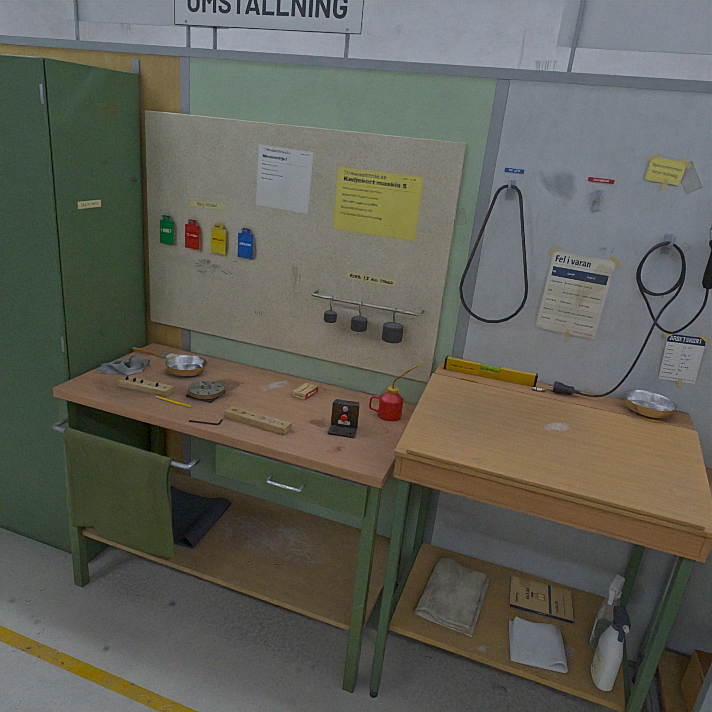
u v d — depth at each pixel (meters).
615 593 1.823
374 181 1.984
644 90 1.670
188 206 2.254
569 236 1.852
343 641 2.219
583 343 1.936
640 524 1.479
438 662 2.171
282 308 2.250
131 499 1.985
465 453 1.636
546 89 1.751
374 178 1.981
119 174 2.182
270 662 2.102
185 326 2.429
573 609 2.070
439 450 1.643
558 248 1.865
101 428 2.375
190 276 2.347
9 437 2.344
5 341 2.188
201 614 2.274
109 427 2.420
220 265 2.285
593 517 1.515
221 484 2.653
